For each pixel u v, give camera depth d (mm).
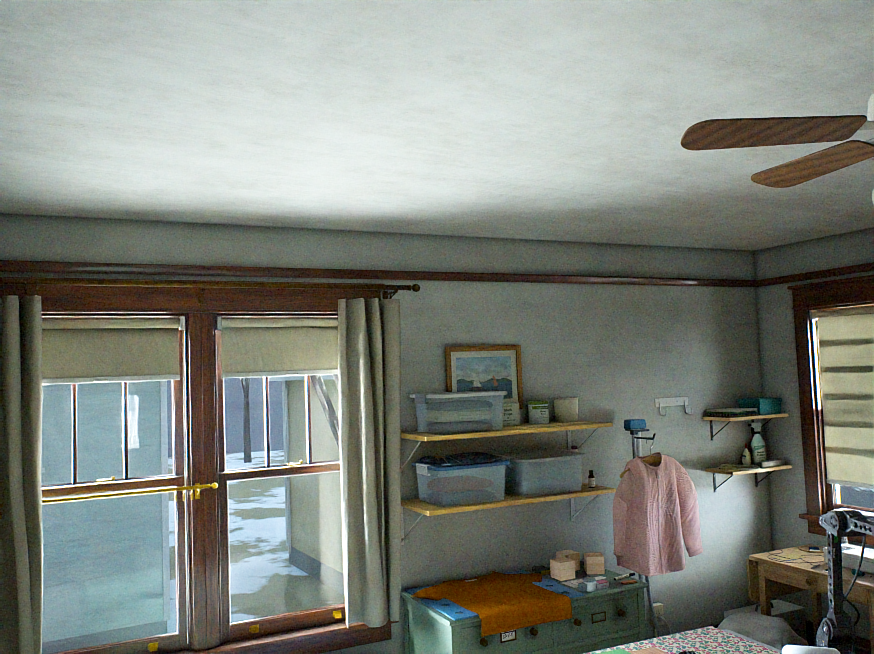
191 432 3453
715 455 4821
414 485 3924
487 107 2130
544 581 3879
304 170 2711
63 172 2624
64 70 1775
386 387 3722
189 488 3370
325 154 2524
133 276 3413
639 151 2624
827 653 1928
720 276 4949
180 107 2043
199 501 3447
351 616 3636
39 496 3034
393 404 3704
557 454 4019
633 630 3772
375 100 2043
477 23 1612
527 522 4197
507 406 4063
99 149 2382
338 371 3679
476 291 4162
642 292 4661
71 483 3326
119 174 2675
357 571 3662
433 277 4041
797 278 4780
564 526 4298
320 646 3638
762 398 4811
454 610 3462
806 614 4753
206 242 3561
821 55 1849
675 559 4170
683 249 4829
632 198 3361
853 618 4471
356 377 3694
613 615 3728
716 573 4755
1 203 3033
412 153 2549
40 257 3258
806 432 4724
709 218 3894
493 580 3906
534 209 3518
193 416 3462
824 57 1862
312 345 3756
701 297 4865
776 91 2086
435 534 3955
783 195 3412
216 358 3548
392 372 3718
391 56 1764
